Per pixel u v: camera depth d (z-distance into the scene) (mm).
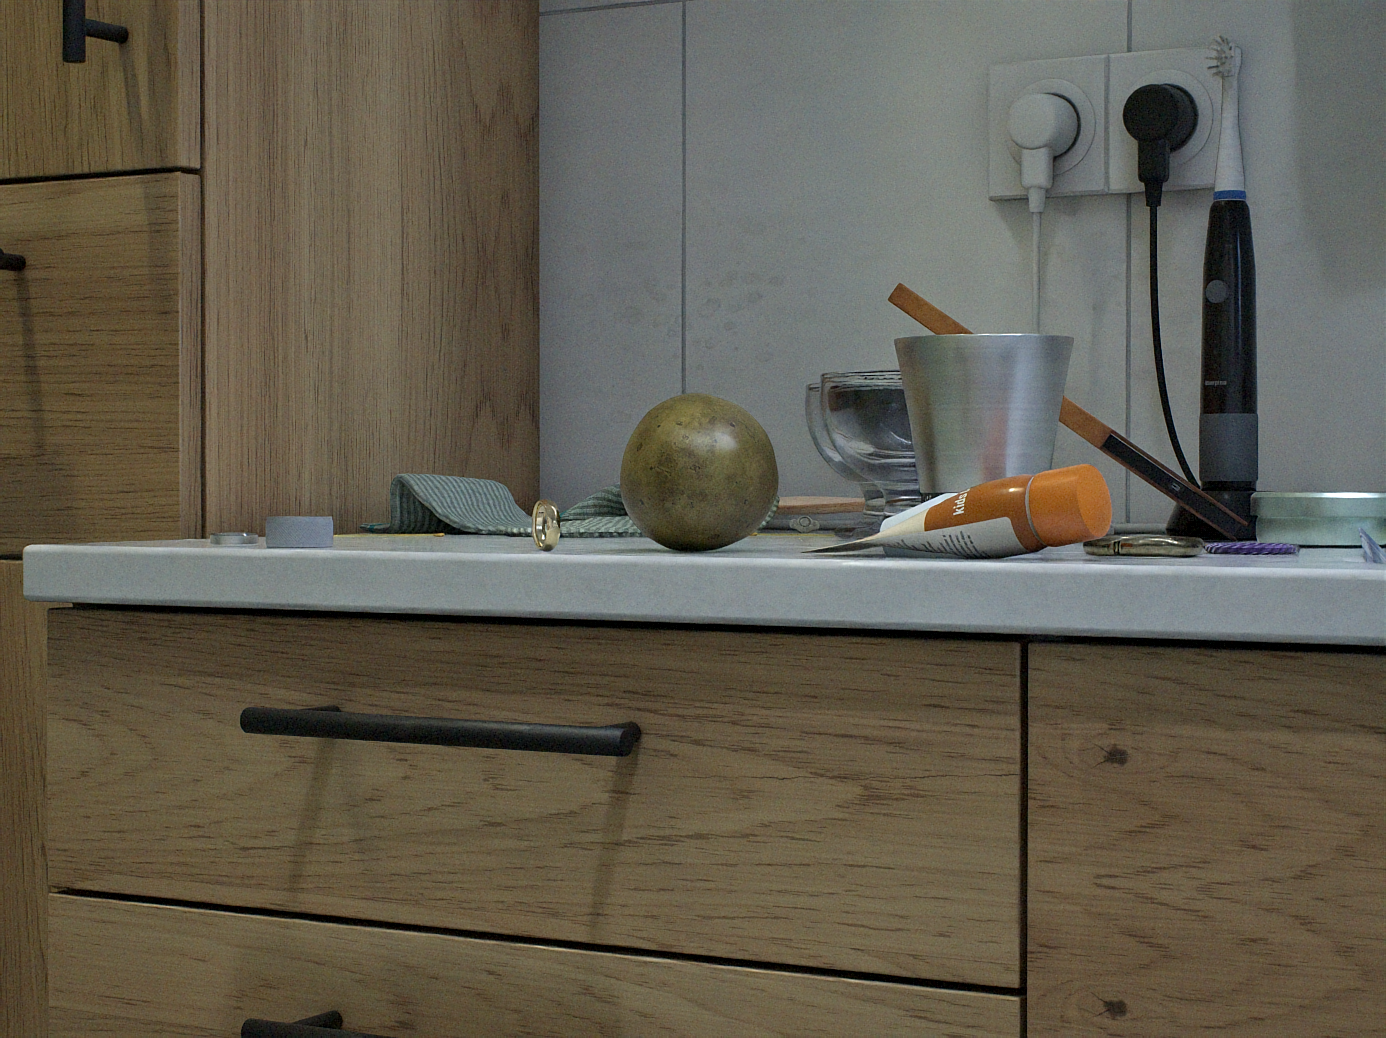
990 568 1007
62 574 1244
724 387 1630
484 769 1139
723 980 1081
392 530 1487
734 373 1626
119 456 1409
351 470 1519
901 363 1129
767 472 1137
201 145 1403
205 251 1403
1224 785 973
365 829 1172
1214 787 975
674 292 1647
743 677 1074
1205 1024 979
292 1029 1141
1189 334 1479
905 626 1025
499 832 1136
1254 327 1364
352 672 1174
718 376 1632
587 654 1112
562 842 1120
